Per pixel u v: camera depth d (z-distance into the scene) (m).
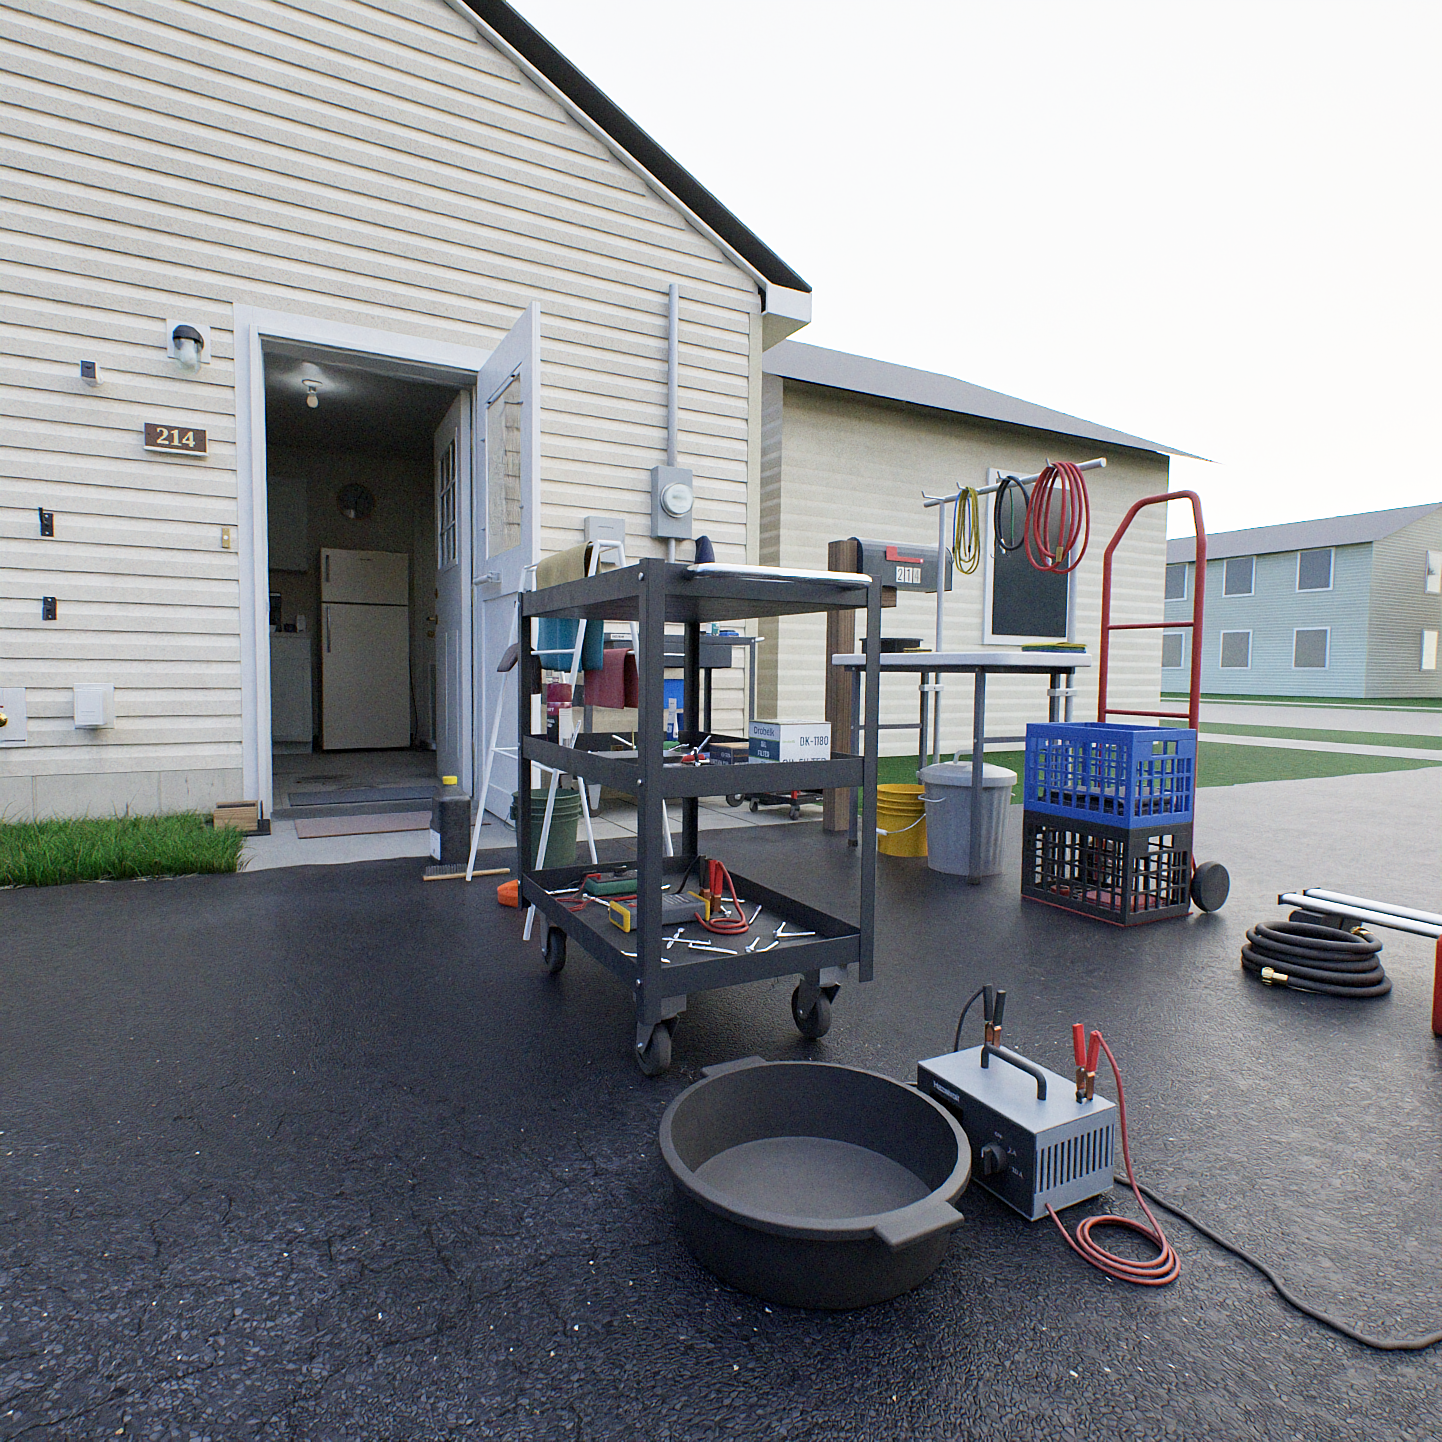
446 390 5.403
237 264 3.575
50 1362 0.835
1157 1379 0.830
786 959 1.437
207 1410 0.783
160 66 3.416
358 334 3.800
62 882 2.654
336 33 3.699
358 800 4.270
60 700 3.380
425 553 7.375
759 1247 0.912
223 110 3.526
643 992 1.313
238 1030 1.590
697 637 2.101
